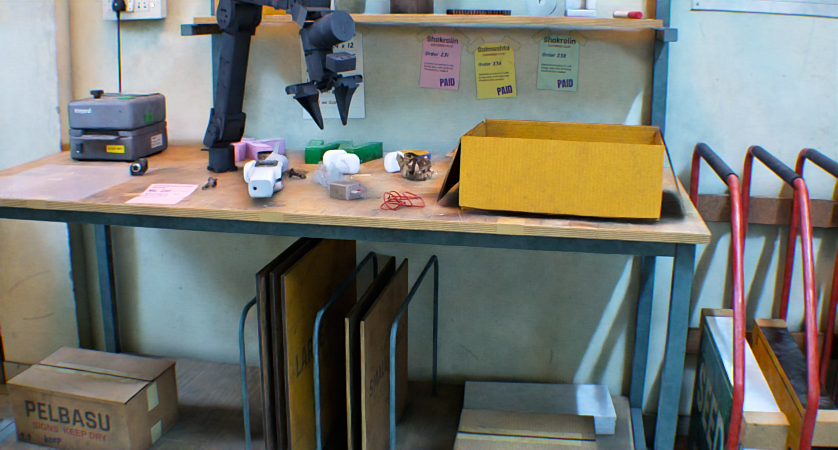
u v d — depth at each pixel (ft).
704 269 7.109
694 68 6.765
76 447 6.286
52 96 7.677
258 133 7.629
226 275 8.006
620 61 6.874
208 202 5.429
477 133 5.659
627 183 4.897
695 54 6.739
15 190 5.796
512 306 7.519
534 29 6.956
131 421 6.162
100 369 6.624
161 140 7.310
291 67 7.434
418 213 5.152
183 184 5.999
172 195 5.624
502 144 5.081
